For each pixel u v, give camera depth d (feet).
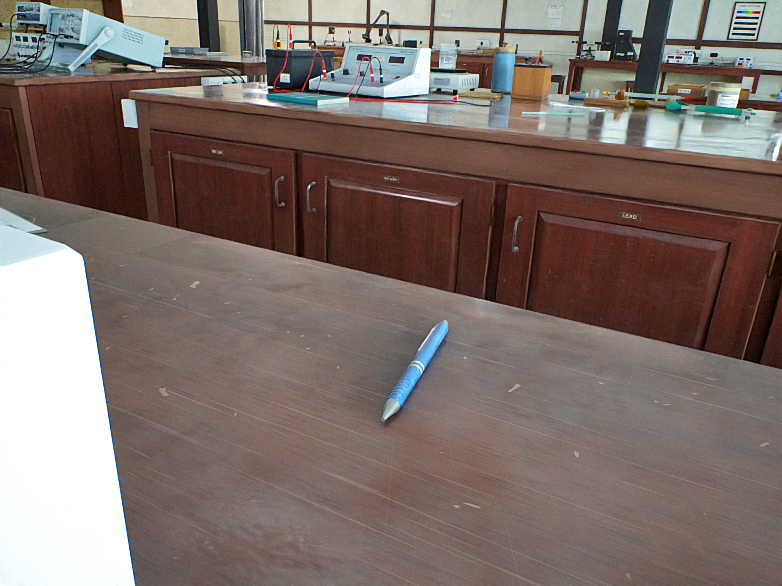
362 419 1.228
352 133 5.795
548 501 1.031
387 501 1.016
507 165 5.186
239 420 1.209
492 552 0.924
